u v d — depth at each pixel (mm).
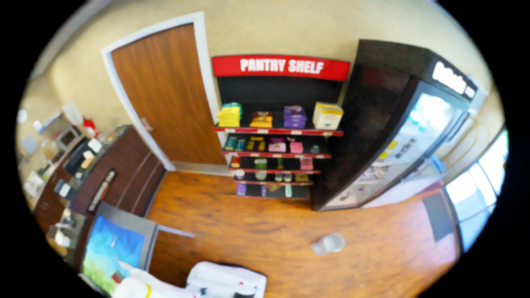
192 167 1973
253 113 1061
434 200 1268
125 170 1222
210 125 1332
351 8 443
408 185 964
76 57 532
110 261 374
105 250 435
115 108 1135
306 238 1273
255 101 1023
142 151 1519
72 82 755
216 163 1835
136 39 622
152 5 417
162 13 494
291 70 777
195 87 1022
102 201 787
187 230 1327
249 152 1104
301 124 884
